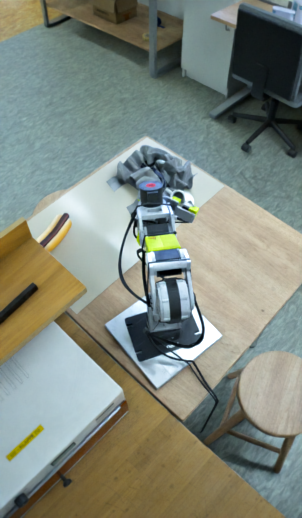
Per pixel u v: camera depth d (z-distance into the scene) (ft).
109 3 10.118
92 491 2.549
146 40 9.911
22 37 11.637
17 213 7.610
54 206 4.475
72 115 9.305
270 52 6.593
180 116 9.250
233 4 7.507
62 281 2.330
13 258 2.421
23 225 2.391
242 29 6.663
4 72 10.494
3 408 2.330
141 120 9.166
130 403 2.892
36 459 2.169
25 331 2.152
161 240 2.847
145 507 2.495
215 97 9.697
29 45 11.327
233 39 8.379
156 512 2.477
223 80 9.305
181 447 2.715
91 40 11.405
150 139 5.104
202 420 5.485
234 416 4.479
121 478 2.599
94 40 11.402
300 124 8.895
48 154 8.539
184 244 4.180
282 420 4.079
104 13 10.557
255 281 3.928
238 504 2.498
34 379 2.436
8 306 2.187
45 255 2.432
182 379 3.388
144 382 3.375
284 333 6.214
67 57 10.857
